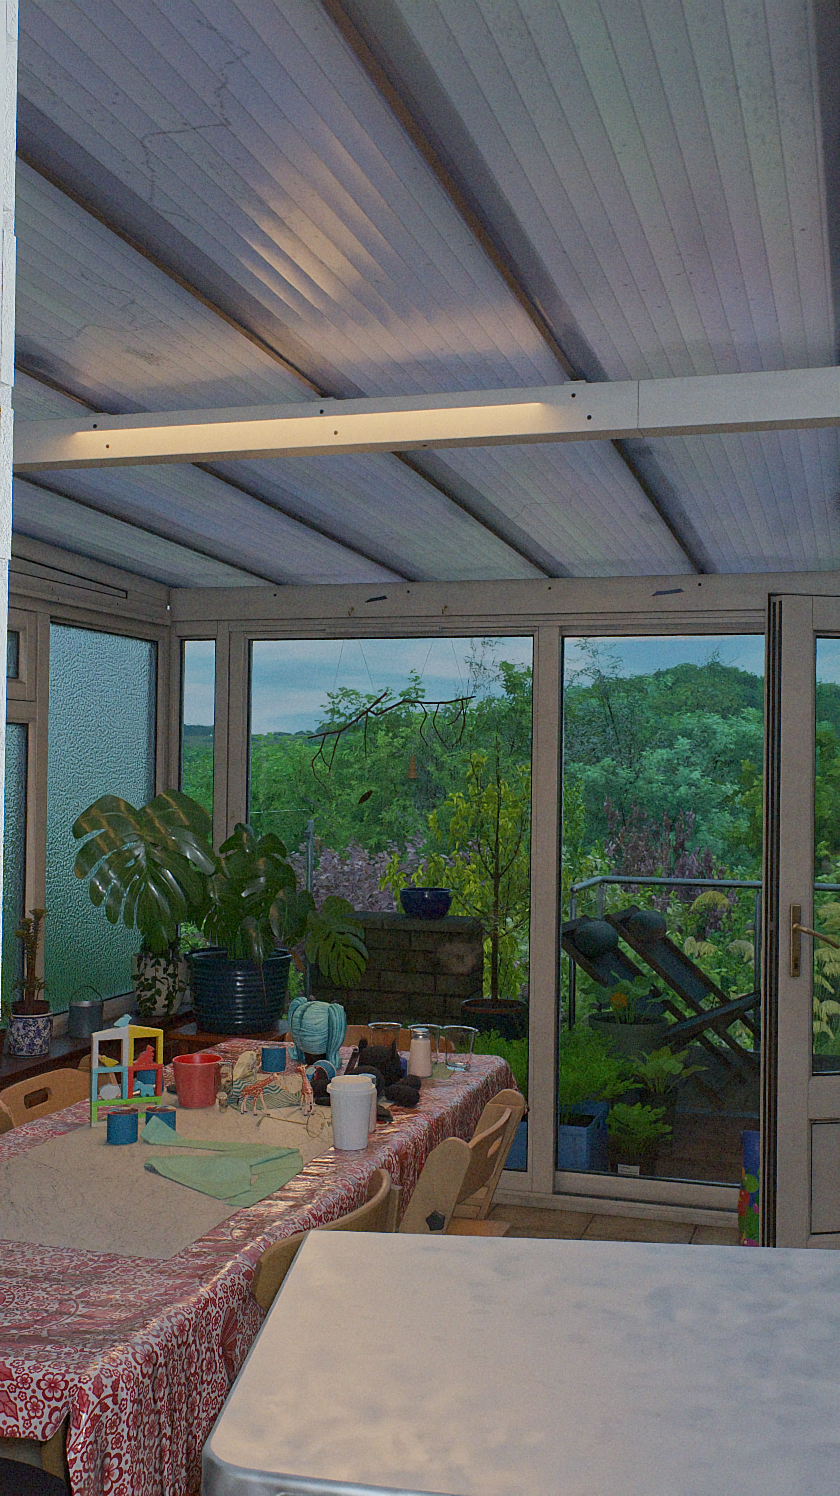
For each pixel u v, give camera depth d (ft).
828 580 15.037
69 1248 7.016
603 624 15.770
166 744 17.253
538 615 15.985
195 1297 6.354
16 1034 13.772
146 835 15.037
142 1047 15.789
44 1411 5.527
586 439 8.956
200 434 9.498
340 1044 11.274
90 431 9.741
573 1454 3.437
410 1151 9.136
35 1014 13.837
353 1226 7.158
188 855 15.133
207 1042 15.629
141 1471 5.741
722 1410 3.685
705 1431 3.566
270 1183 8.116
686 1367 3.948
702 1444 3.497
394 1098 10.062
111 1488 5.565
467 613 16.186
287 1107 9.966
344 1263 4.738
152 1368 5.822
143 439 9.621
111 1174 8.280
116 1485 5.579
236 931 15.736
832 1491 3.277
